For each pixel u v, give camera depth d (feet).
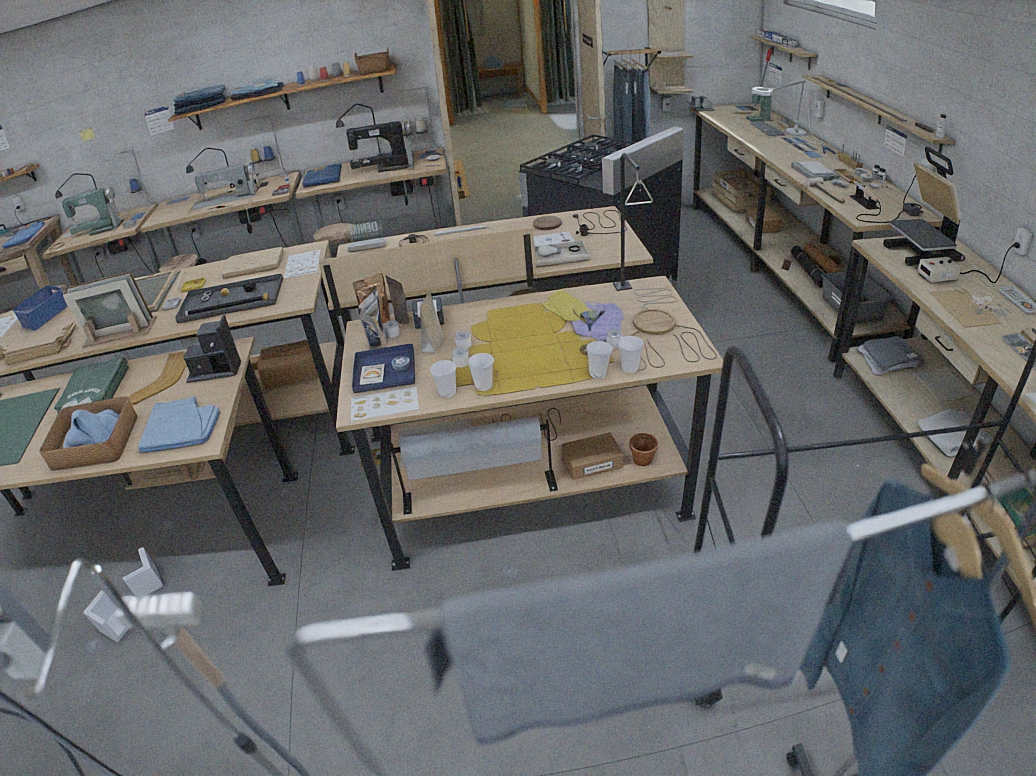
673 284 14.816
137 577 8.809
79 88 13.572
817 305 12.644
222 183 15.939
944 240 9.199
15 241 13.884
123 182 15.343
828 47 12.624
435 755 7.019
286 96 14.881
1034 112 7.623
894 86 10.795
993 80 8.237
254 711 7.524
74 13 12.447
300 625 8.572
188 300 9.996
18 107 13.436
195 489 10.827
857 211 10.665
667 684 3.005
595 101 14.550
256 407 9.873
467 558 9.323
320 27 14.003
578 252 10.230
